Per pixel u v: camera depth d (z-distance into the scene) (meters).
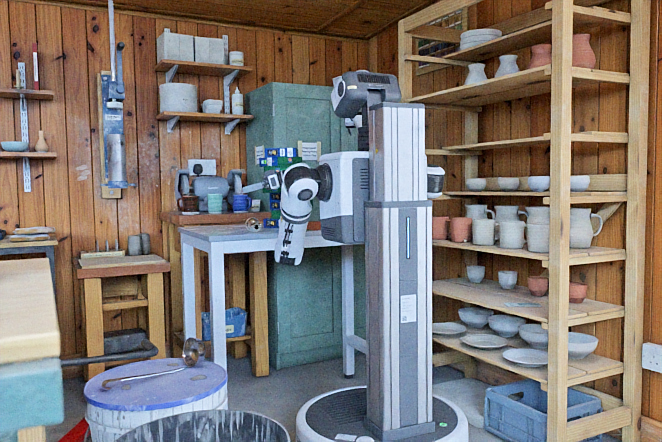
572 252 1.943
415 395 1.582
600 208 2.156
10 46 2.694
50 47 2.769
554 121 1.780
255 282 2.831
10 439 0.858
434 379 2.790
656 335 1.980
